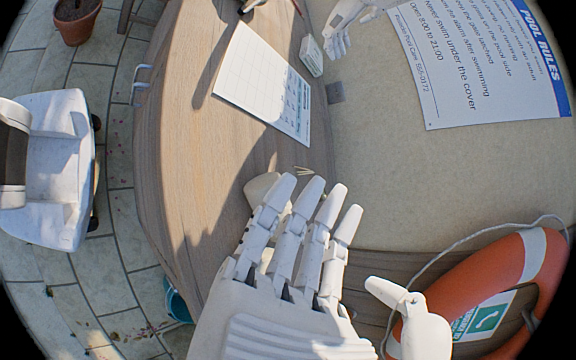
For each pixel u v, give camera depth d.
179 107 0.142
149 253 0.708
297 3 0.391
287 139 0.277
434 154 0.290
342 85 0.419
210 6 0.164
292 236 0.095
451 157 0.263
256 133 0.223
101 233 0.518
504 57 0.117
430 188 0.297
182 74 0.144
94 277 0.417
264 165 0.230
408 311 0.053
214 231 0.162
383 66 0.346
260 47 0.237
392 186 0.357
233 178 0.189
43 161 0.204
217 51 0.177
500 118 0.165
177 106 0.141
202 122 0.162
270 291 0.062
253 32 0.226
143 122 0.312
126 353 0.343
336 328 0.054
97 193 0.535
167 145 0.133
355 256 0.396
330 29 0.206
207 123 0.167
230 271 0.063
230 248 0.174
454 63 0.225
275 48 0.274
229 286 0.053
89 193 0.351
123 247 0.599
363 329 0.357
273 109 0.250
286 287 0.072
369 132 0.388
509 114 0.144
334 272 0.094
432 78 0.270
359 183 0.410
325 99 0.433
